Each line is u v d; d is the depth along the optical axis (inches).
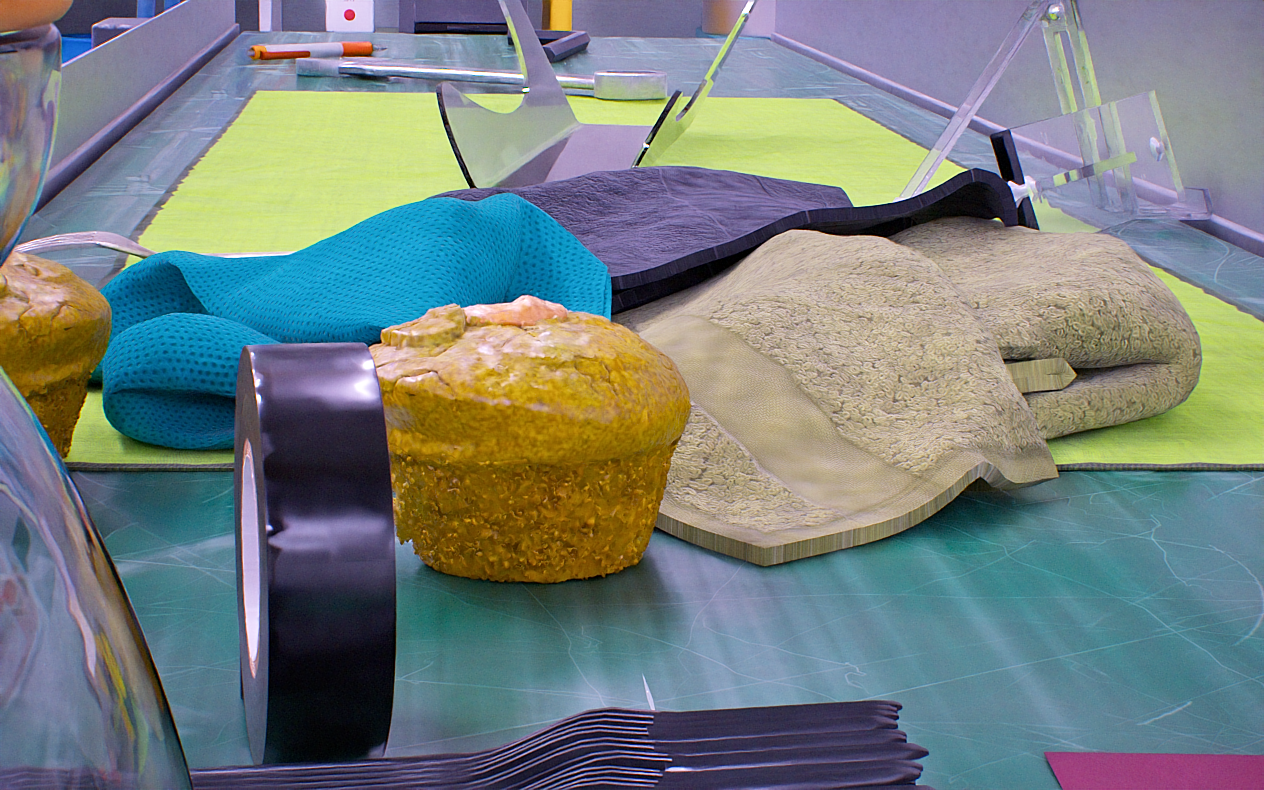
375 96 64.58
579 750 13.47
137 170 47.47
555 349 19.56
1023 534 21.85
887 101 67.04
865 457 22.63
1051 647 18.58
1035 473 22.99
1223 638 18.90
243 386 15.73
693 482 22.00
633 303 29.24
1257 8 40.69
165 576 19.94
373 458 14.52
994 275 28.01
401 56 80.22
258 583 16.15
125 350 24.14
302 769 14.06
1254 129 40.81
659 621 19.02
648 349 20.15
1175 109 45.04
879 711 13.99
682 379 20.38
